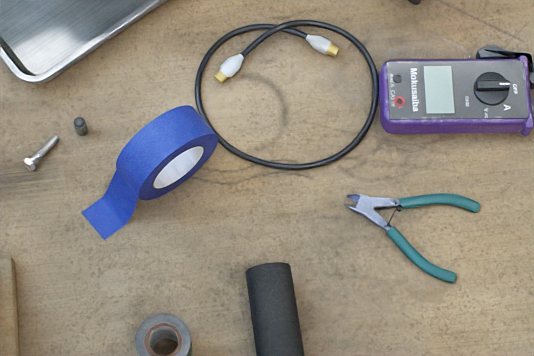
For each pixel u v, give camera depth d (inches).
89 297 43.40
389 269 43.81
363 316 43.22
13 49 46.58
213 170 45.05
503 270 43.82
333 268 43.81
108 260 43.87
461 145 45.45
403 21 47.17
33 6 47.21
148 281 43.61
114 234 44.20
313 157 45.25
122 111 45.83
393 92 44.85
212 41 46.84
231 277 43.68
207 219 44.41
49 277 43.64
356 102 46.01
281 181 44.92
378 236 44.23
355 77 46.36
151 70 46.41
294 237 44.20
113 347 42.80
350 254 43.99
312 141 45.47
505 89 44.53
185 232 44.24
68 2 47.27
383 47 46.79
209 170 45.05
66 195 44.69
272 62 46.55
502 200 44.72
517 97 44.81
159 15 47.20
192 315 43.20
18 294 43.42
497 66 45.23
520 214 44.54
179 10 47.28
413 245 44.12
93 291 43.48
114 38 46.86
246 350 42.79
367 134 45.57
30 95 46.03
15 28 46.88
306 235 44.23
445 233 44.28
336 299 43.43
